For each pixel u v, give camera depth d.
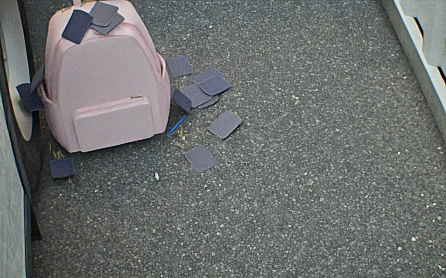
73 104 2.260
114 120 2.291
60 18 2.186
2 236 1.519
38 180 2.231
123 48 2.174
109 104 2.279
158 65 2.302
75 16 2.146
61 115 2.277
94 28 2.128
